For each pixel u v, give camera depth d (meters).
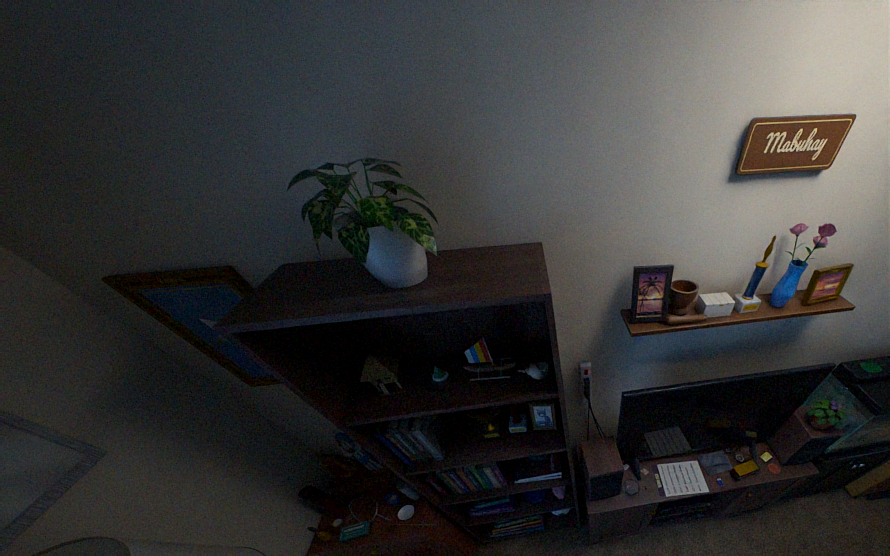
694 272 1.014
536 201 0.772
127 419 0.812
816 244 0.925
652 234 0.889
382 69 0.562
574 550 2.009
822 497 2.224
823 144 0.765
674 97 0.662
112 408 0.788
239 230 0.713
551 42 0.571
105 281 0.727
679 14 0.572
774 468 1.601
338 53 0.539
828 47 0.643
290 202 0.689
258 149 0.614
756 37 0.613
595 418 1.458
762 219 0.912
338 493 1.410
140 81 0.526
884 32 0.640
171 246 0.714
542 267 0.730
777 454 1.637
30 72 0.500
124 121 0.557
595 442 1.388
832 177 0.852
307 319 0.604
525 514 1.734
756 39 0.615
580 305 1.038
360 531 1.292
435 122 0.628
